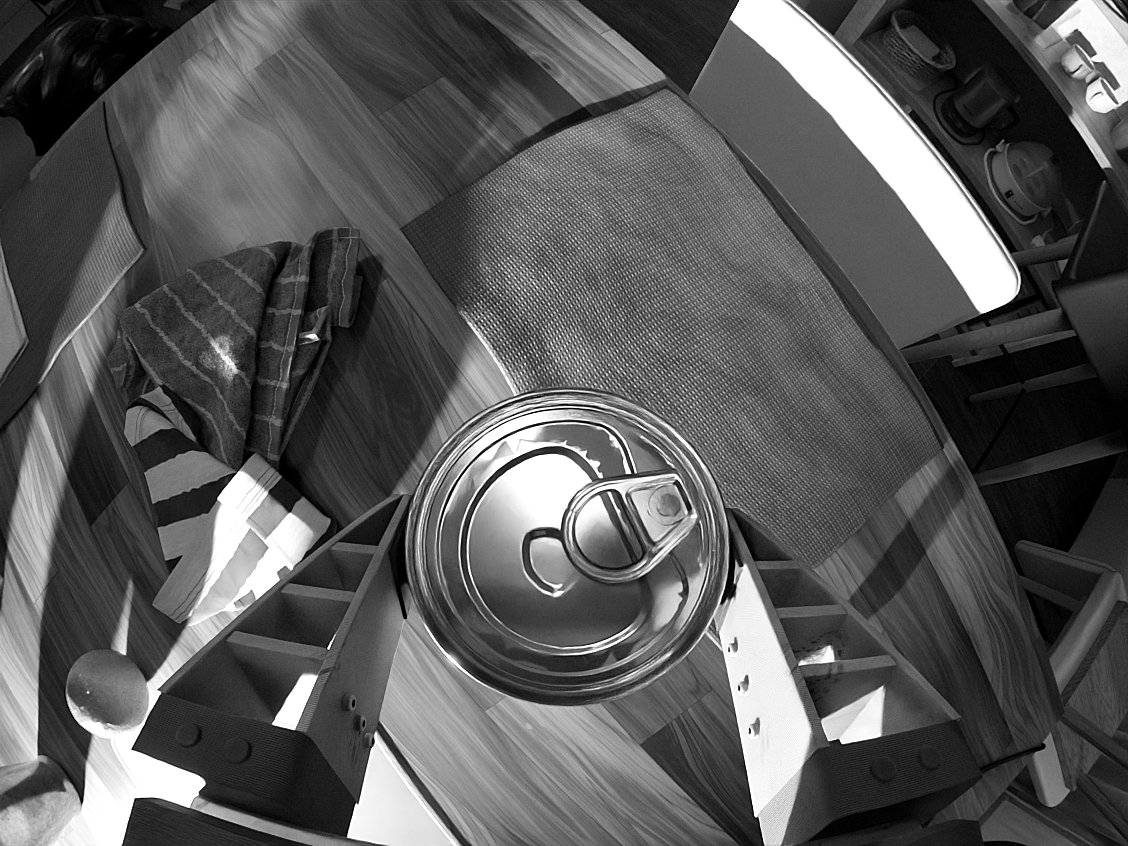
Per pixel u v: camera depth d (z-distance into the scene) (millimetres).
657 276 392
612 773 366
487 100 398
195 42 390
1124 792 589
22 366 354
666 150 401
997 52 684
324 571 103
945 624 389
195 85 386
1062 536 1212
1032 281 845
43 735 327
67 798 302
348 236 361
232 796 55
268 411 347
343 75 394
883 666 78
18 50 1127
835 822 55
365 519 114
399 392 377
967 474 400
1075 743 605
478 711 364
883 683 81
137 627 349
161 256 373
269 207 382
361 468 372
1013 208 787
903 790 55
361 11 400
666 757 369
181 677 67
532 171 392
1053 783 627
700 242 396
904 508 394
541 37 406
